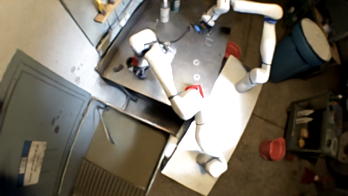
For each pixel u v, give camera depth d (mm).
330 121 1069
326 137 1060
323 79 2220
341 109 1150
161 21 1023
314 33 1149
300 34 1138
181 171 971
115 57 931
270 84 2011
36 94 418
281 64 1600
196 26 1009
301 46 1174
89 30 608
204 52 995
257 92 1157
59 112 580
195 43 1005
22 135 376
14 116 328
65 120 638
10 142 316
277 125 1877
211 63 980
